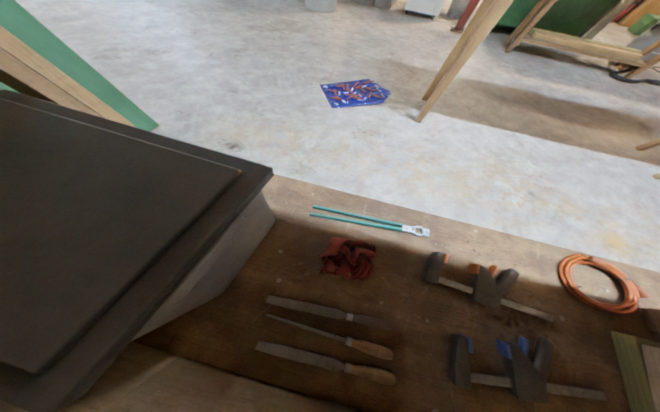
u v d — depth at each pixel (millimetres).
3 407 204
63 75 365
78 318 154
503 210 798
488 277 450
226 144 835
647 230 817
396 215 539
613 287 492
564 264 512
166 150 246
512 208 808
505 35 1877
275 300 402
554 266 506
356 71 1256
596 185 927
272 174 269
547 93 1354
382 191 788
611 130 1189
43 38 495
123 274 173
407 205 765
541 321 435
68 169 220
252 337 371
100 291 165
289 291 417
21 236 180
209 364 346
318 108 1023
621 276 489
